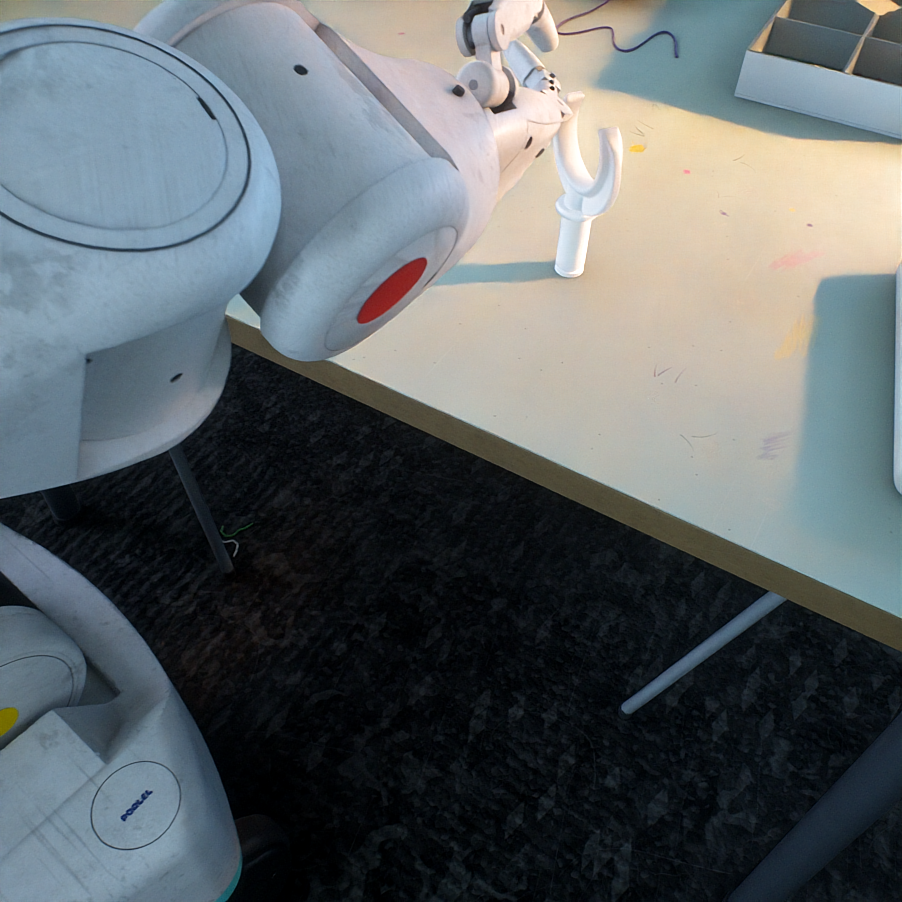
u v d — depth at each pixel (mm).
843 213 645
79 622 813
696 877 978
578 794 1036
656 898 963
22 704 687
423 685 1124
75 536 1267
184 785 663
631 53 811
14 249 174
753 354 542
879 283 591
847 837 707
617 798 1034
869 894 969
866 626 437
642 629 1183
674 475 477
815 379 528
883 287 588
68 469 231
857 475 479
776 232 628
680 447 490
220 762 1054
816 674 1143
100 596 831
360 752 1065
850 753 1074
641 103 749
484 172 309
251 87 239
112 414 237
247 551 1255
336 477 1348
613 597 1215
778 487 473
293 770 1049
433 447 1392
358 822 1010
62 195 183
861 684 1135
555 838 1003
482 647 1161
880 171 684
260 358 1520
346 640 1164
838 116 729
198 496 1137
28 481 225
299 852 988
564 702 1112
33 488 230
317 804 1023
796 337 553
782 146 706
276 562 1243
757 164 688
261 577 1226
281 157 237
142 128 199
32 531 1271
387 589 1217
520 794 1035
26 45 196
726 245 617
